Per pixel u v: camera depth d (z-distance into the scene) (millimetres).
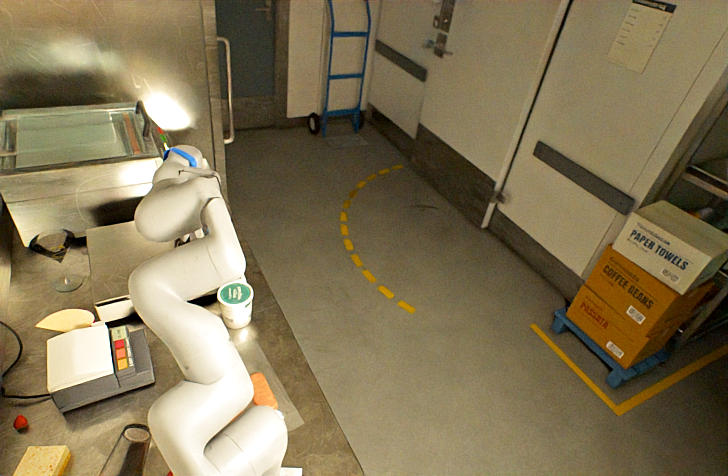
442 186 3655
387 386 2236
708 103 2042
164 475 958
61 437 995
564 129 2650
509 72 2823
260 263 2814
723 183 2218
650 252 2102
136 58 1775
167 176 967
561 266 2870
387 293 2741
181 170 973
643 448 2144
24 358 1132
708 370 2573
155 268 689
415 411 2148
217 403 664
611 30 2298
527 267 3100
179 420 630
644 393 2391
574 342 2613
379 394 2196
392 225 3291
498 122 2989
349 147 4158
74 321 1163
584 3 2392
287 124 4290
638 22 2178
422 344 2468
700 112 2058
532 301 2840
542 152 2791
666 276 2069
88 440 996
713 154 2401
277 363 1206
